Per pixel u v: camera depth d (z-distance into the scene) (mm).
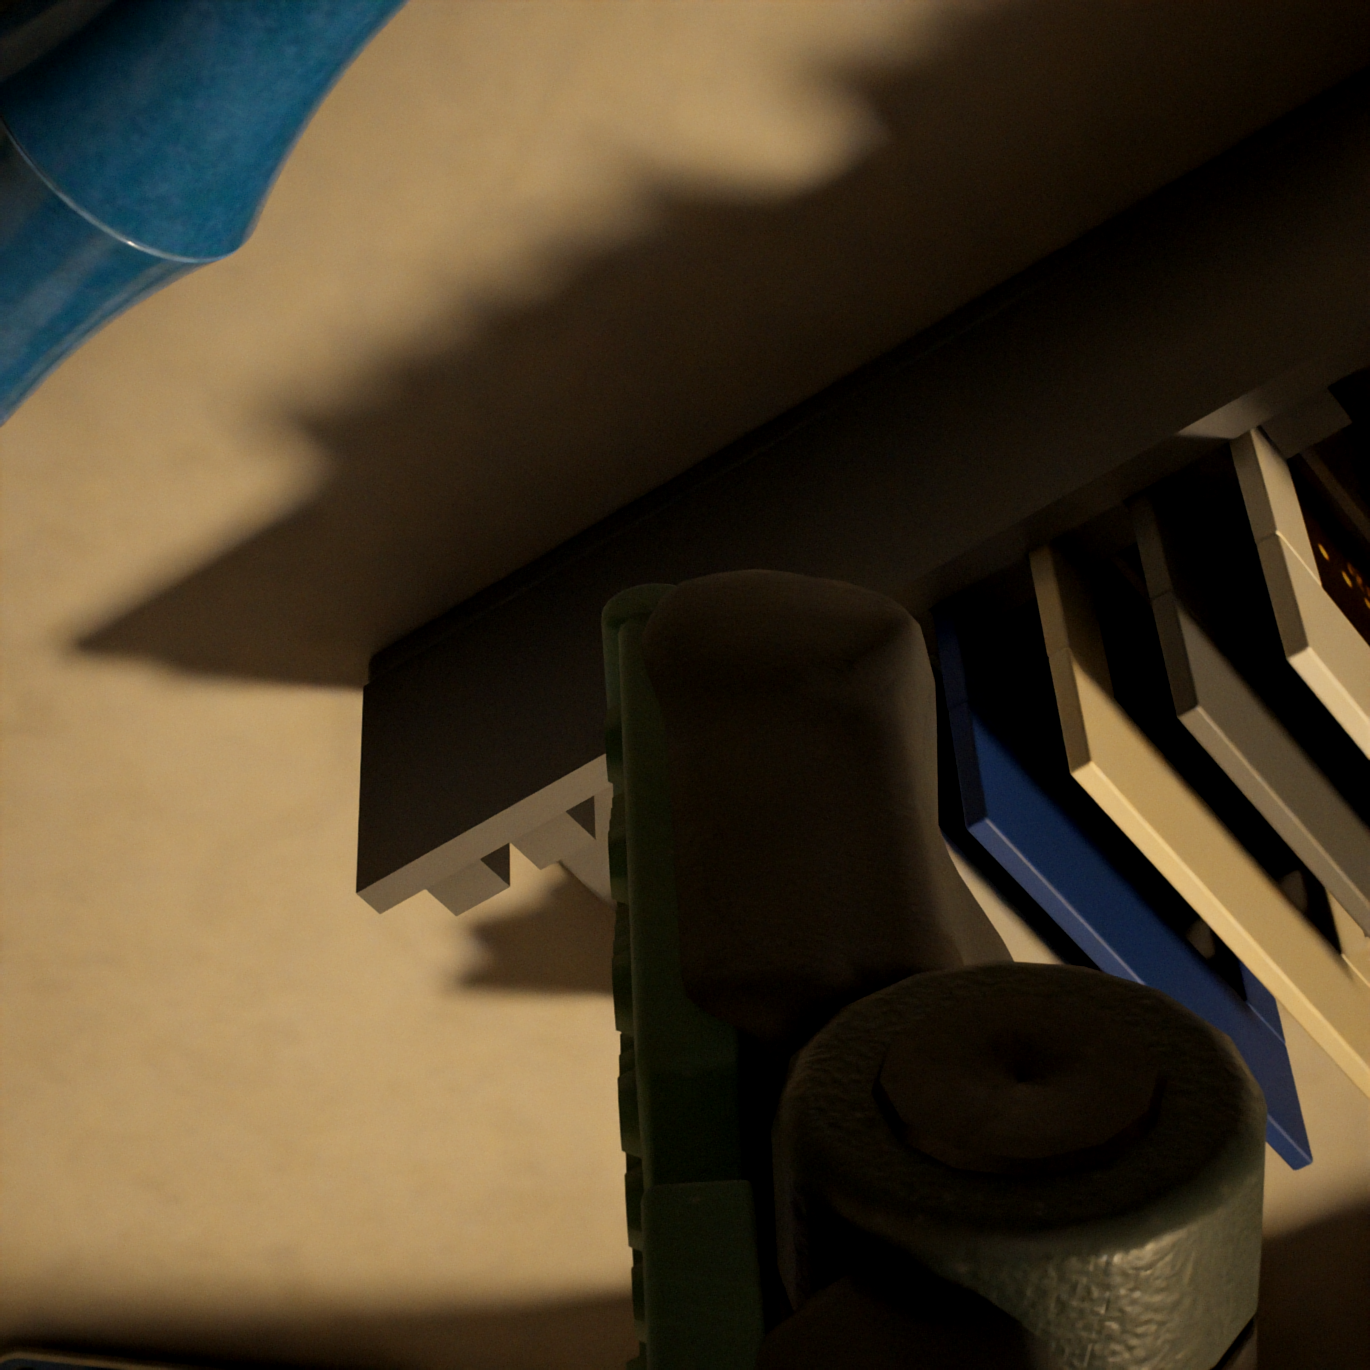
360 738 320
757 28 272
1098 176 283
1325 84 278
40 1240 366
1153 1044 113
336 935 338
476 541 306
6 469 298
